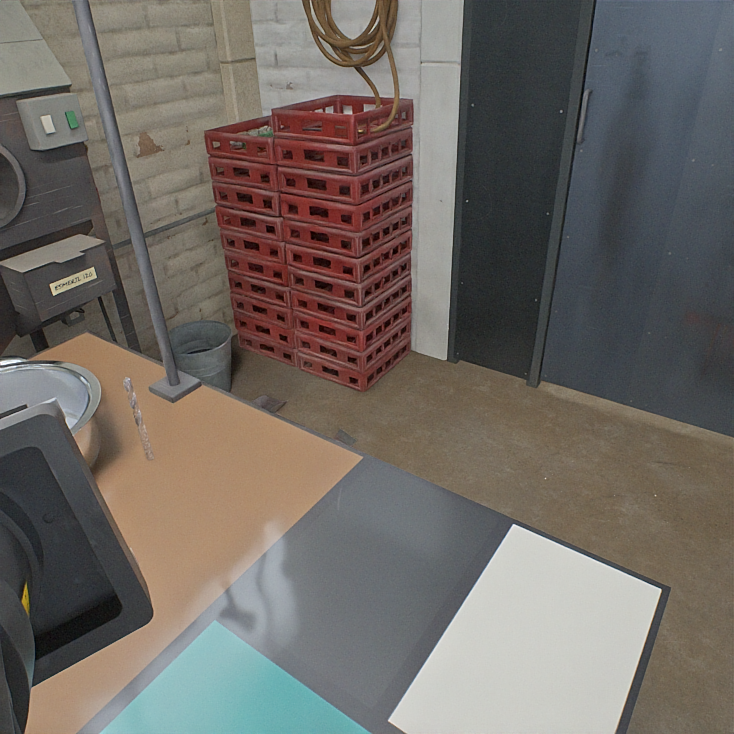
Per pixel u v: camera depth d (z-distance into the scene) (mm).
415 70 2080
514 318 2329
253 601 590
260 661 535
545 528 1792
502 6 1813
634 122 1764
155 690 514
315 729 482
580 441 2136
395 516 683
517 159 2020
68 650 164
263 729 483
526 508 1865
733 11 1502
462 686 509
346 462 766
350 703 500
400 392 2440
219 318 2780
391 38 2034
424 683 513
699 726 1281
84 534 175
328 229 2127
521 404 2341
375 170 2036
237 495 720
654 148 1767
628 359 2141
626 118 1772
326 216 2205
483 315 2405
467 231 2263
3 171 1215
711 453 2054
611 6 1654
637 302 2023
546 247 2112
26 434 153
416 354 2695
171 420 855
